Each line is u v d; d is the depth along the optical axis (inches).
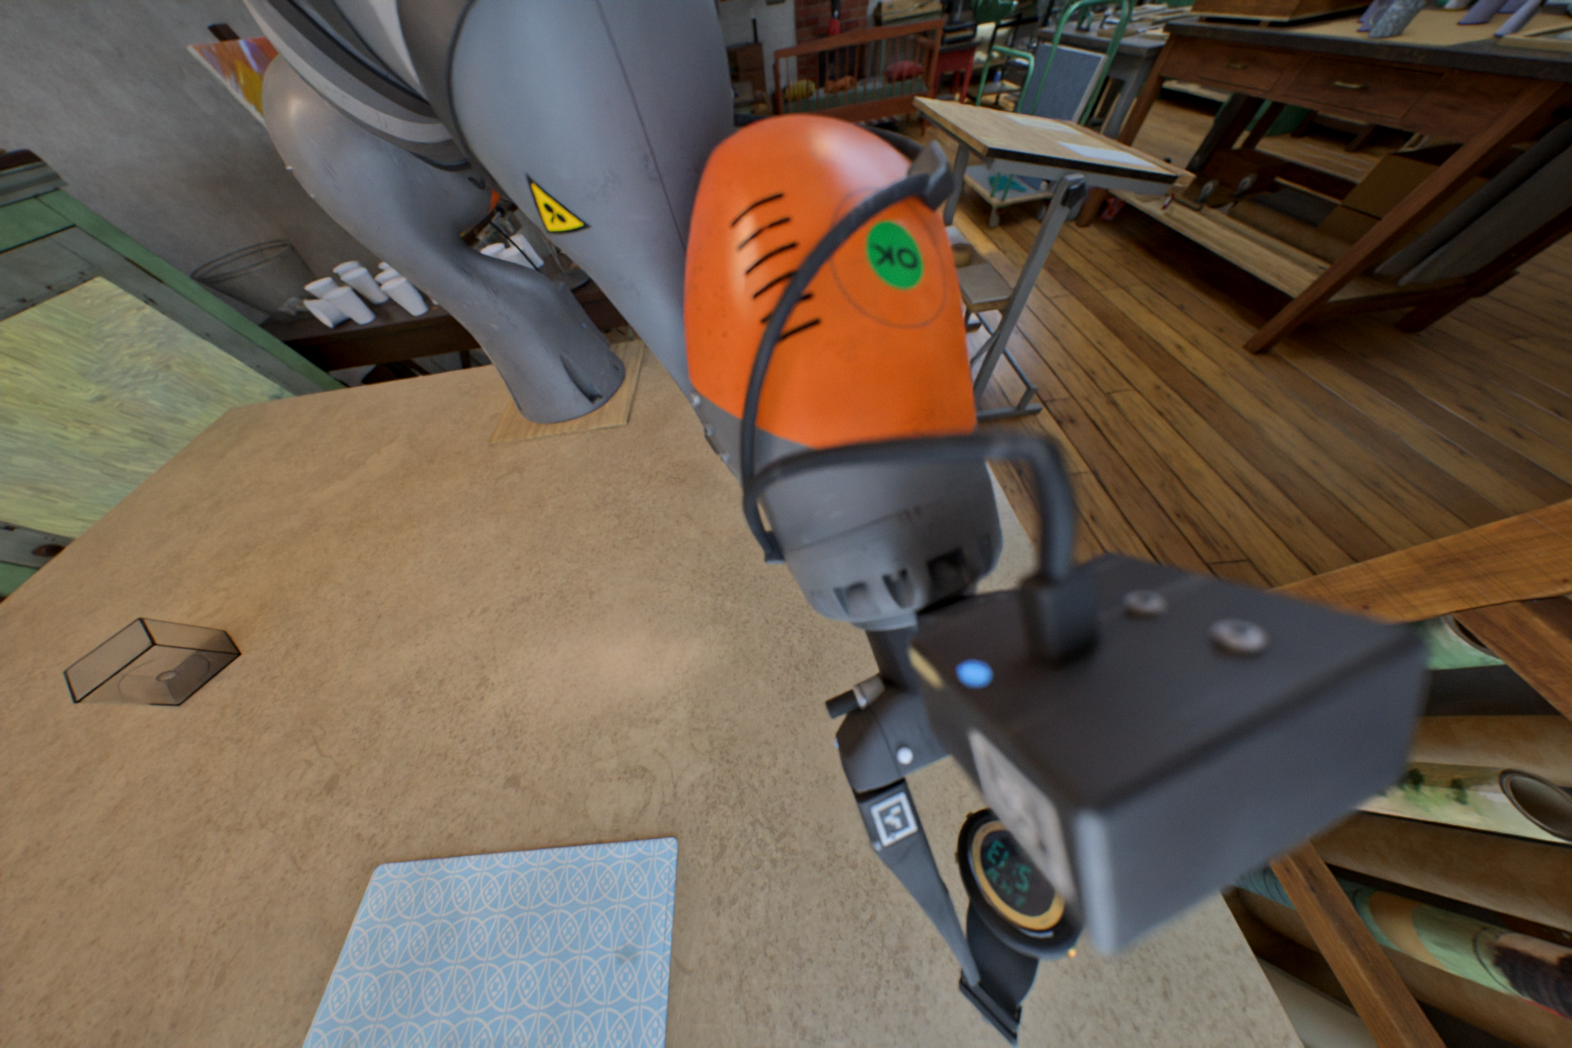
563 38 4.69
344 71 10.59
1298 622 2.30
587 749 15.09
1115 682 2.30
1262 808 2.00
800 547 5.40
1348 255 53.65
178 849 14.73
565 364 24.92
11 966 13.26
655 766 14.49
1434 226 49.25
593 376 26.44
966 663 2.84
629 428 26.19
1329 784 2.09
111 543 25.51
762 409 4.90
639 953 11.64
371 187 15.72
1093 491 54.17
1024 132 41.98
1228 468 53.80
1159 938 10.69
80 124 41.88
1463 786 15.93
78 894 14.26
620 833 13.44
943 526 4.59
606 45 4.91
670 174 6.34
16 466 30.10
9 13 38.58
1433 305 61.68
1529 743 16.37
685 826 13.34
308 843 14.35
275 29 9.99
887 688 6.04
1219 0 65.34
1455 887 18.75
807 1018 10.59
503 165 5.66
